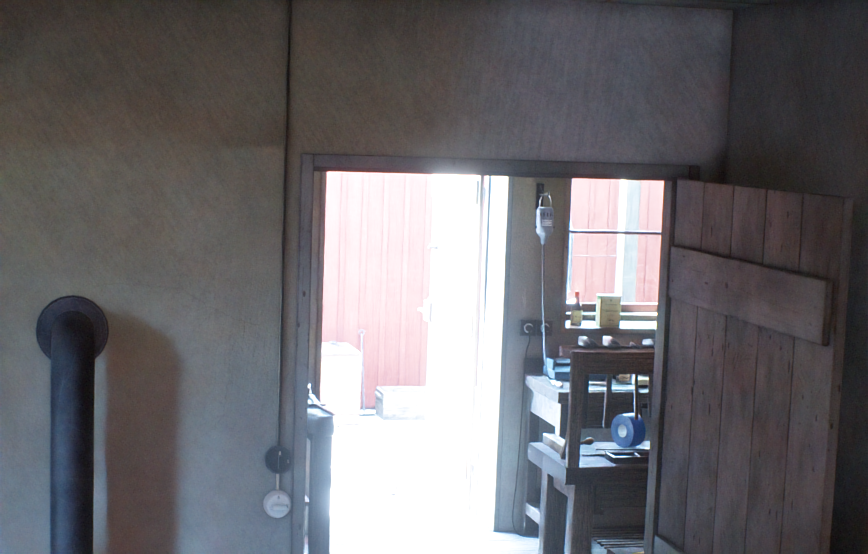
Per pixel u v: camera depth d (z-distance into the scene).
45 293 3.729
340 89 3.809
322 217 8.139
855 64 3.364
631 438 6.509
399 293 12.034
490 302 8.627
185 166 3.758
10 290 3.711
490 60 3.874
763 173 3.808
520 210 8.358
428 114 3.860
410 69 3.838
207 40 3.732
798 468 3.268
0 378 3.732
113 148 3.719
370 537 8.339
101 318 3.752
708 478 3.764
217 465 3.862
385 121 3.841
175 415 3.826
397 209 11.952
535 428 8.417
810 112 3.568
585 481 6.146
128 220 3.747
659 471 4.168
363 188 11.872
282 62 3.774
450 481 9.284
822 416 3.160
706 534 3.770
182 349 3.810
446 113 3.869
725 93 4.007
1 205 3.683
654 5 3.936
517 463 8.527
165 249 3.773
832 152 3.465
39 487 3.781
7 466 3.760
